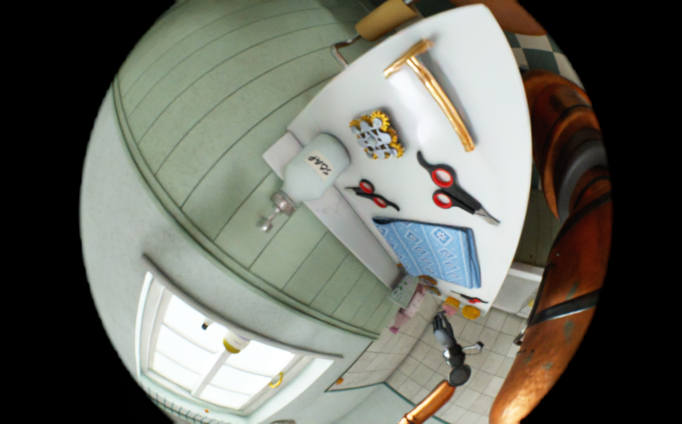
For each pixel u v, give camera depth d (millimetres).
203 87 187
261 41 224
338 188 374
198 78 172
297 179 212
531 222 467
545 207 421
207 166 236
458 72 72
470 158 122
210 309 259
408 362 900
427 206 221
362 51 392
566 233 85
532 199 509
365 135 178
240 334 289
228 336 290
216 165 246
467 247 202
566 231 85
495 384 333
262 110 279
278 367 496
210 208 249
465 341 759
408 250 353
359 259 455
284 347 364
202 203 238
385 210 313
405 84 110
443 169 148
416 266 388
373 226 416
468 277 258
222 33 154
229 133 250
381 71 112
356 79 133
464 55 58
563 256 79
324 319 430
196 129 206
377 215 352
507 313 662
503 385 64
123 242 108
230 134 252
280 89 290
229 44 181
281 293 349
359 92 146
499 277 200
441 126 120
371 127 157
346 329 491
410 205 247
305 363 536
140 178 131
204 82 185
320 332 452
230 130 250
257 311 332
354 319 513
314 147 222
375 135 163
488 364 502
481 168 119
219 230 264
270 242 331
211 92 203
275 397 431
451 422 285
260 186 305
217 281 274
